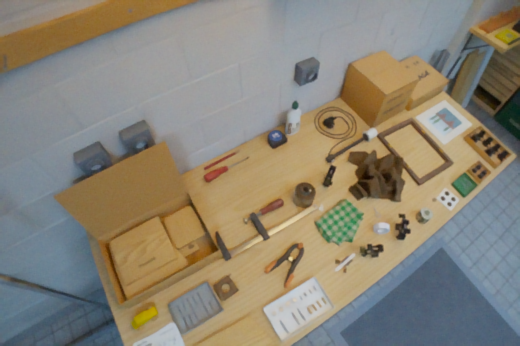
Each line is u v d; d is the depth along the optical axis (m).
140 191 0.921
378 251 0.935
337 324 1.533
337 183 1.157
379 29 1.185
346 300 0.922
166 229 1.008
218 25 0.773
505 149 1.235
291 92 1.187
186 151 1.095
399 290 1.628
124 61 0.695
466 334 1.485
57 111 0.680
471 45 1.753
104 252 0.938
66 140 0.755
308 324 0.868
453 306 1.570
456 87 2.025
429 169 1.198
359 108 1.316
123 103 0.784
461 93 2.211
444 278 1.660
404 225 0.995
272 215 1.081
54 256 1.084
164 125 0.936
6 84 0.564
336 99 1.402
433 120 1.348
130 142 0.844
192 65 0.825
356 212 1.058
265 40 0.906
